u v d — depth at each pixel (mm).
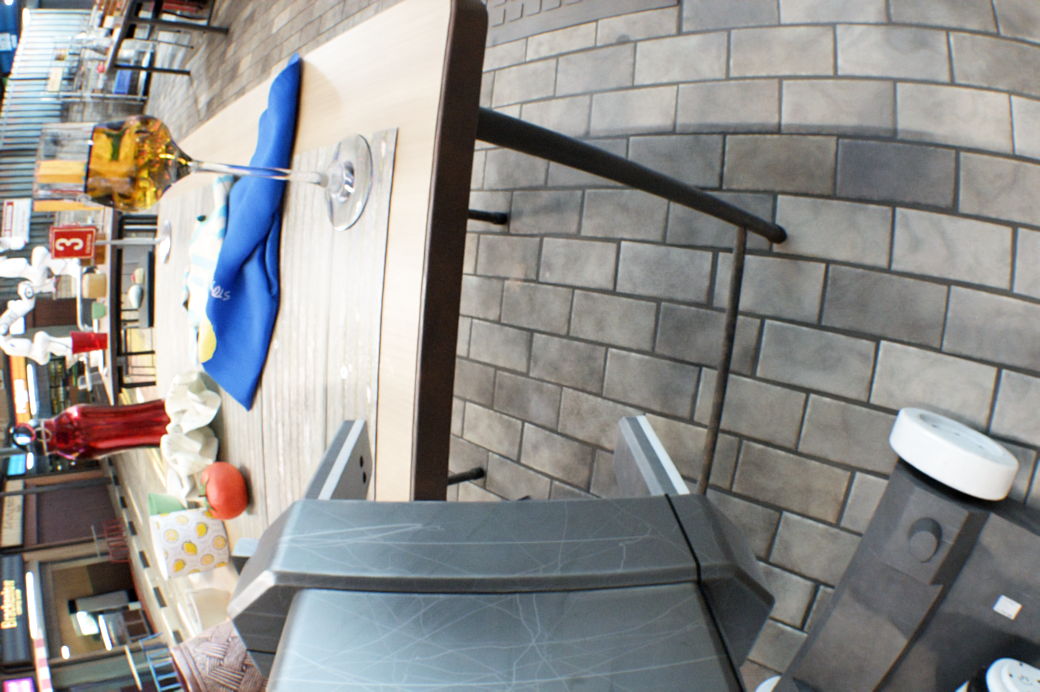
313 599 93
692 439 983
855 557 616
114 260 1583
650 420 1044
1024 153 516
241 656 346
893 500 571
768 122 820
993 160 559
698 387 970
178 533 552
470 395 1405
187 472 545
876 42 655
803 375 828
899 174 677
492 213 1238
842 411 783
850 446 775
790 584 851
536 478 1266
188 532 560
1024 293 554
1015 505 527
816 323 807
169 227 710
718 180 900
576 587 97
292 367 394
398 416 299
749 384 897
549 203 1176
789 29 758
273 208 381
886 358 726
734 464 927
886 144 683
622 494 173
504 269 1286
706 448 774
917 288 681
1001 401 593
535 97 1175
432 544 105
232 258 394
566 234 1153
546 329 1211
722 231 907
